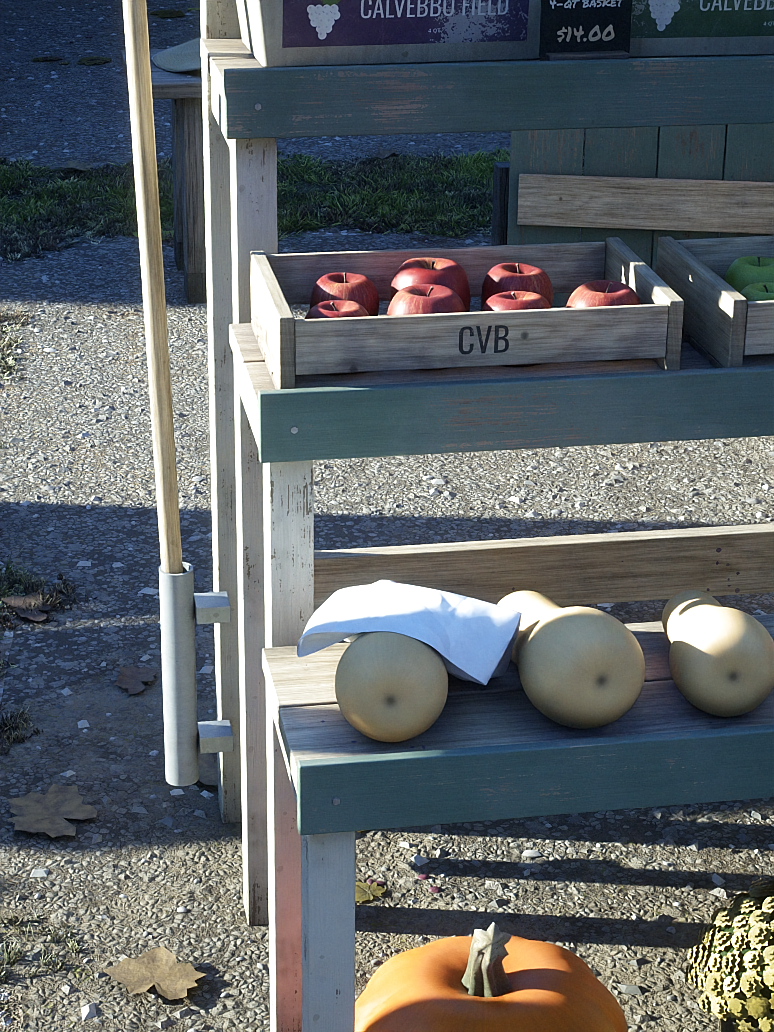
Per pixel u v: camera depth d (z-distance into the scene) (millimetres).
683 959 2316
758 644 1810
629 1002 2244
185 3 7976
